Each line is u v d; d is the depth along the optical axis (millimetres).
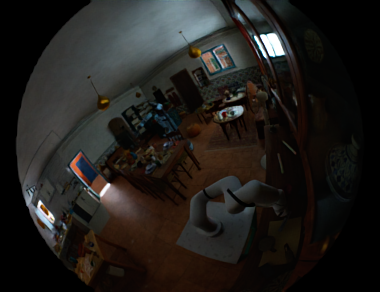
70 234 1100
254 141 2190
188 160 2876
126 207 2481
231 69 3630
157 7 648
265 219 451
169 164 1696
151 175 1698
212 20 1613
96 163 3876
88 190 3050
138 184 2243
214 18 1503
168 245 1286
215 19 1569
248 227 483
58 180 2118
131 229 1796
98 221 2403
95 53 911
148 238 1502
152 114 2540
